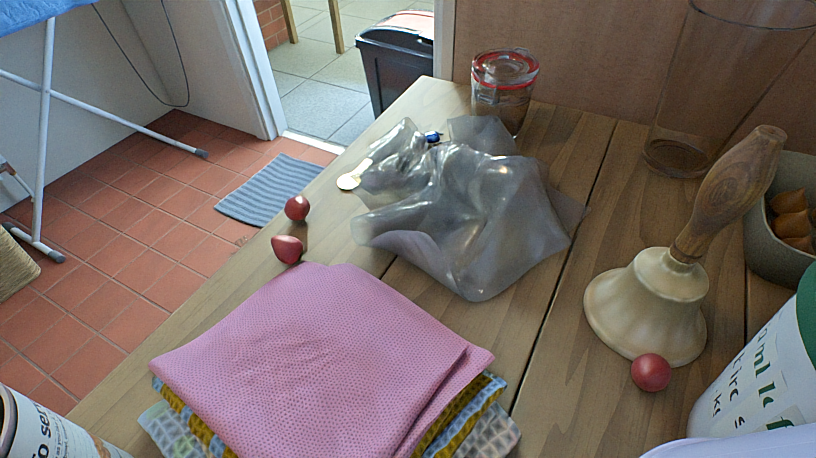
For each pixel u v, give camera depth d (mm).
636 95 486
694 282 259
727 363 281
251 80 1757
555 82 522
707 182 219
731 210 215
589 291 318
